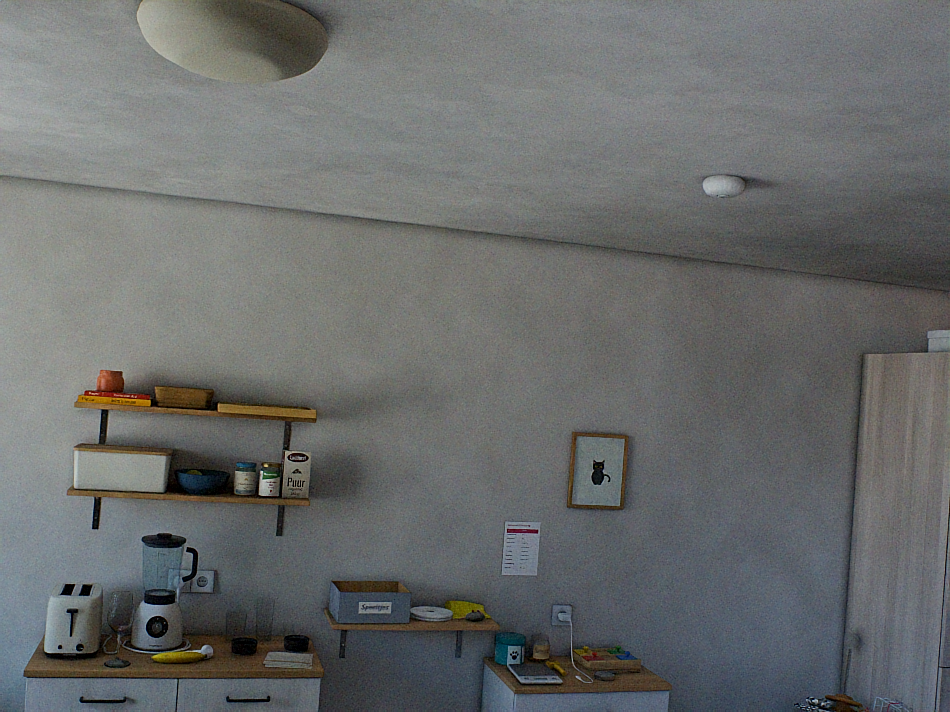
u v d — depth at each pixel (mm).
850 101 1816
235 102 2145
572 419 3783
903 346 4237
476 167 2613
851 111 1876
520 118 2113
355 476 3538
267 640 3360
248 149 2591
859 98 1794
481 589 3668
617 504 3821
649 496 3873
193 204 3389
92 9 1625
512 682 3349
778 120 1976
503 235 3714
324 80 1942
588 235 3572
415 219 3506
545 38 1622
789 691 4047
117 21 1677
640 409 3867
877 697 3763
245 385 3432
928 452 3735
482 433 3678
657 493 3883
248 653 3156
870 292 4191
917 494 3773
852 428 4154
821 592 4098
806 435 4086
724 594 3964
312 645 3343
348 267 3543
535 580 3730
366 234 3563
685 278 3933
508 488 3704
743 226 3160
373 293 3568
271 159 2694
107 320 3302
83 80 2047
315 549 3493
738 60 1652
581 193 2845
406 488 3592
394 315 3589
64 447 3256
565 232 3545
